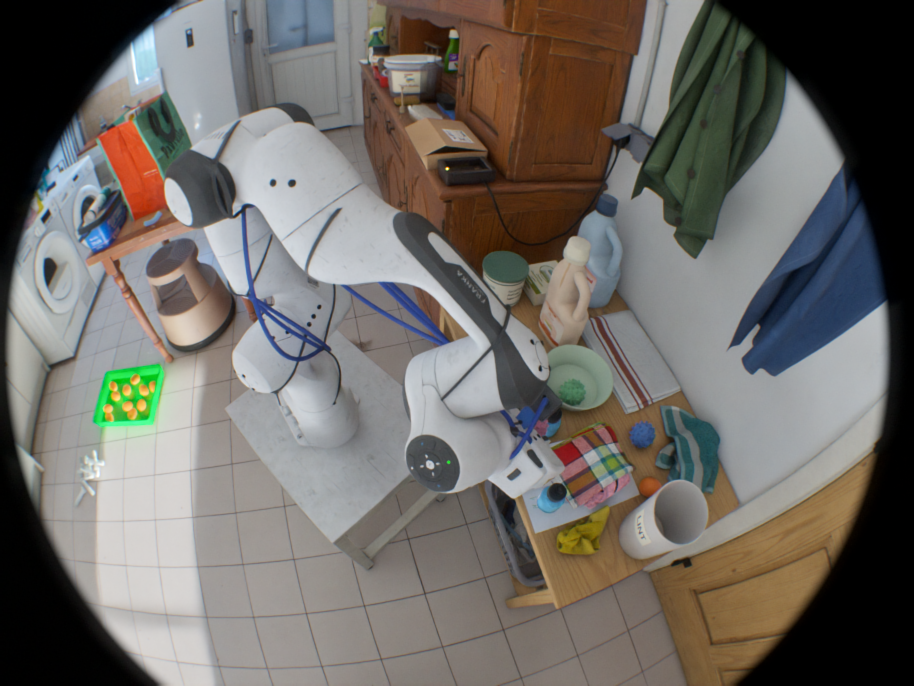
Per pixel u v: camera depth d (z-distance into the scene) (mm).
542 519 737
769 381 640
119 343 1677
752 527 682
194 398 1521
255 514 1252
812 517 494
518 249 1198
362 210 373
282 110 404
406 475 863
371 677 930
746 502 715
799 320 461
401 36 1688
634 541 640
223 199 359
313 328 642
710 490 746
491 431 490
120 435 1358
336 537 764
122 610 871
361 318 1833
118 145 882
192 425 1442
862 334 378
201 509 1229
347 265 385
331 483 839
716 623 765
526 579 938
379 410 959
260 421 918
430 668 966
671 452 799
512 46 729
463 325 418
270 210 359
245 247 439
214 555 1128
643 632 1012
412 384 487
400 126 1246
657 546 580
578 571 668
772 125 442
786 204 499
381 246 376
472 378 445
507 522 1203
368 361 1045
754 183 563
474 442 450
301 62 2626
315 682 891
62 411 1369
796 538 532
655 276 971
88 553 973
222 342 1716
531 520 736
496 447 481
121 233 1070
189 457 1353
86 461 1182
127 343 1681
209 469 1334
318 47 2546
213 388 1560
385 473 863
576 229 1186
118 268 1146
